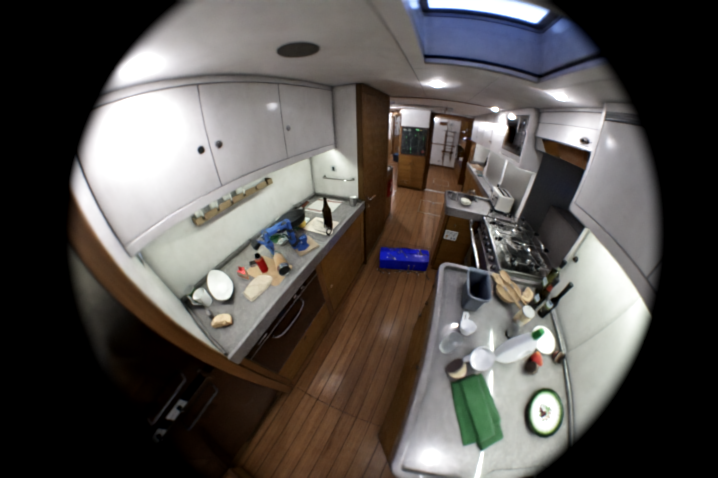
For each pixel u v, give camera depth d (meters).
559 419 0.222
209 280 0.879
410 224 3.119
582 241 0.555
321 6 0.213
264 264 0.986
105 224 0.209
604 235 0.318
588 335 0.357
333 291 1.569
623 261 0.215
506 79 0.535
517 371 0.481
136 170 0.304
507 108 1.247
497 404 0.395
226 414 0.482
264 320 0.761
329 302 1.532
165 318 0.310
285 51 0.432
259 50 0.376
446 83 0.930
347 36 0.386
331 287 1.505
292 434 0.766
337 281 1.610
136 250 0.346
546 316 0.658
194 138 0.490
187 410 0.298
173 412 0.238
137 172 0.310
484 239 1.335
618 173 0.239
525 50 0.367
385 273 2.201
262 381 0.756
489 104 1.326
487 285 0.767
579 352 0.358
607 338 0.243
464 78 0.732
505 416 0.343
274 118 0.854
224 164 0.670
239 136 0.695
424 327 0.958
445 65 0.586
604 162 0.304
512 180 1.621
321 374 1.218
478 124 2.675
